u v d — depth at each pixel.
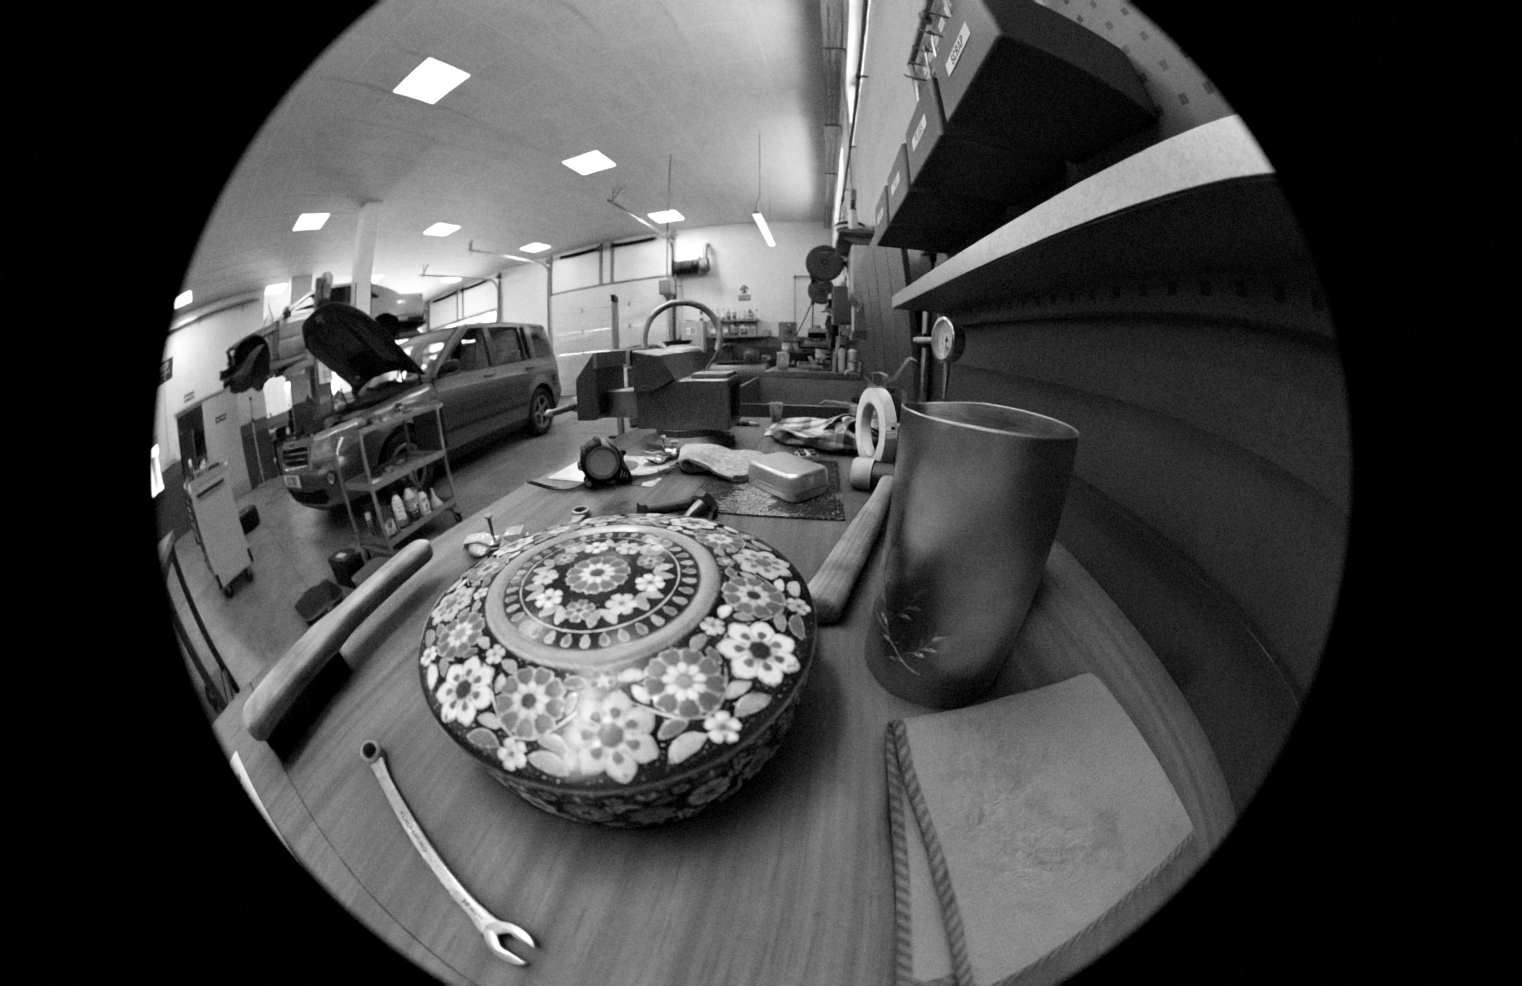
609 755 0.085
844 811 0.112
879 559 0.313
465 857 0.059
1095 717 0.111
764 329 8.026
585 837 0.092
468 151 2.452
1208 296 0.088
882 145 1.196
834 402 1.224
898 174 0.403
